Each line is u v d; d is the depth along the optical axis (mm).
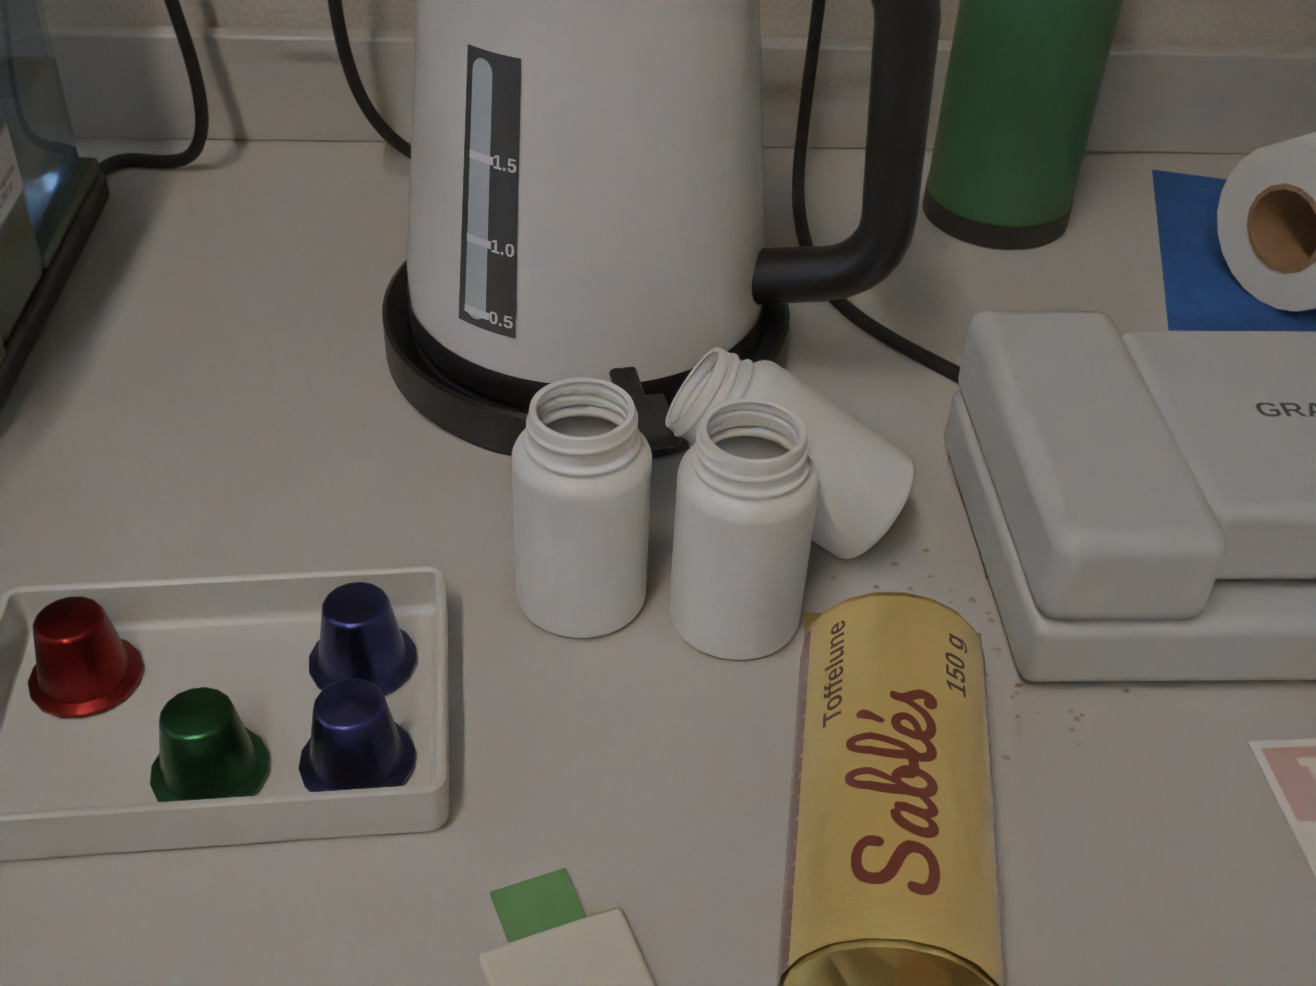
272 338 648
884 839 380
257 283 682
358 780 445
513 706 486
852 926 362
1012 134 692
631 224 536
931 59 521
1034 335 541
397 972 408
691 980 409
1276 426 502
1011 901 434
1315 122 813
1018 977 414
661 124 519
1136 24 790
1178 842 453
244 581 497
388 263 700
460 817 450
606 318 556
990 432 528
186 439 590
